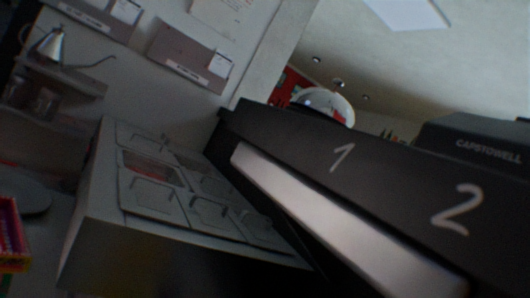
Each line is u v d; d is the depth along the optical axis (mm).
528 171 157
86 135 1024
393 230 157
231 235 490
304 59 5177
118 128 860
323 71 5312
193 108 1165
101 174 482
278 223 674
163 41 1050
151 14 1016
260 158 281
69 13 885
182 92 1132
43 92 866
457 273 120
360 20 3007
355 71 4524
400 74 3796
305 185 218
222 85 1164
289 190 229
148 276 391
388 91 4645
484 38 2222
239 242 494
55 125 905
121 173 517
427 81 3573
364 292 448
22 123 925
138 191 474
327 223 187
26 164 959
